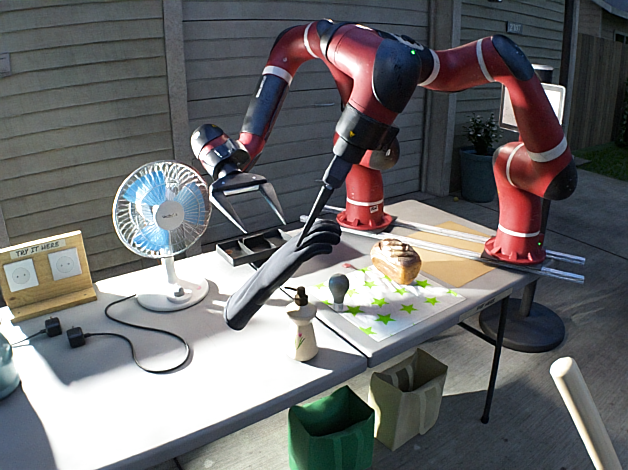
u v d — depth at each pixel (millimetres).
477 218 3867
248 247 1490
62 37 2207
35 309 1170
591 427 432
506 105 1370
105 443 777
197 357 1030
